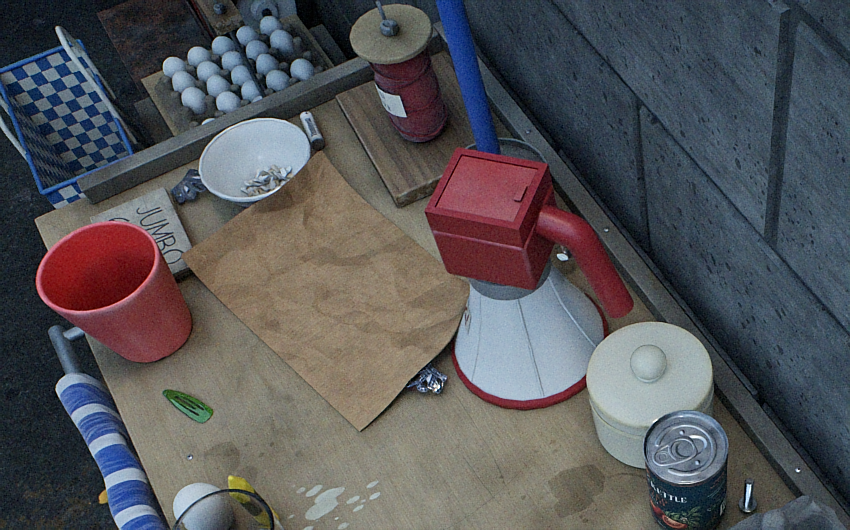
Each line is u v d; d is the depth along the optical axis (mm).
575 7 813
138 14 2095
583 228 749
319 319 940
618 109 848
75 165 1860
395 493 855
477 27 1089
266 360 923
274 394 906
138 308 853
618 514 837
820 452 845
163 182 1030
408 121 983
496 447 871
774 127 631
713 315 903
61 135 1803
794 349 782
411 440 878
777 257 732
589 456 864
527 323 830
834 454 820
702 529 812
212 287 958
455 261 775
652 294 912
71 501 1579
